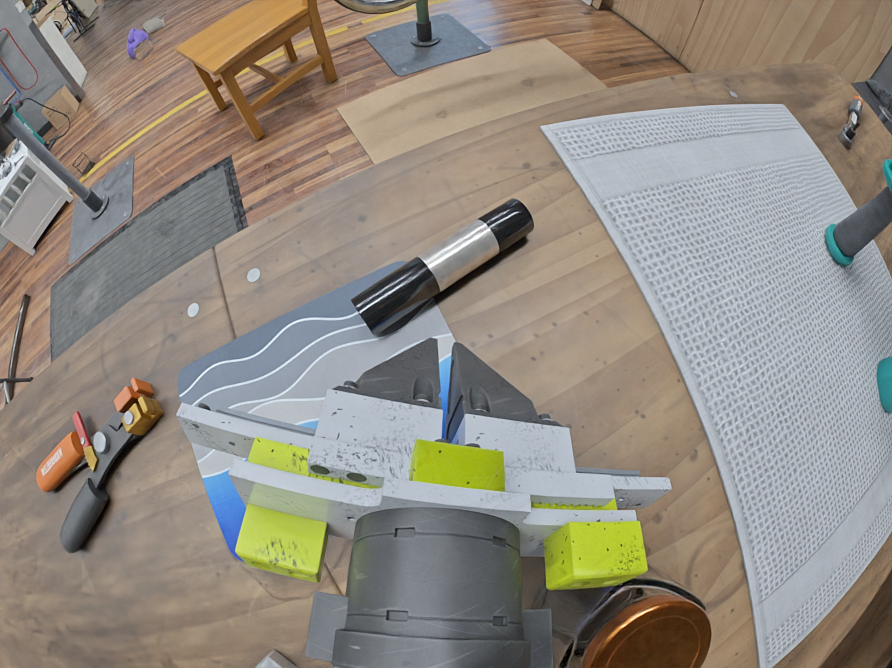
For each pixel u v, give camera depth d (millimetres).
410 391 154
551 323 266
